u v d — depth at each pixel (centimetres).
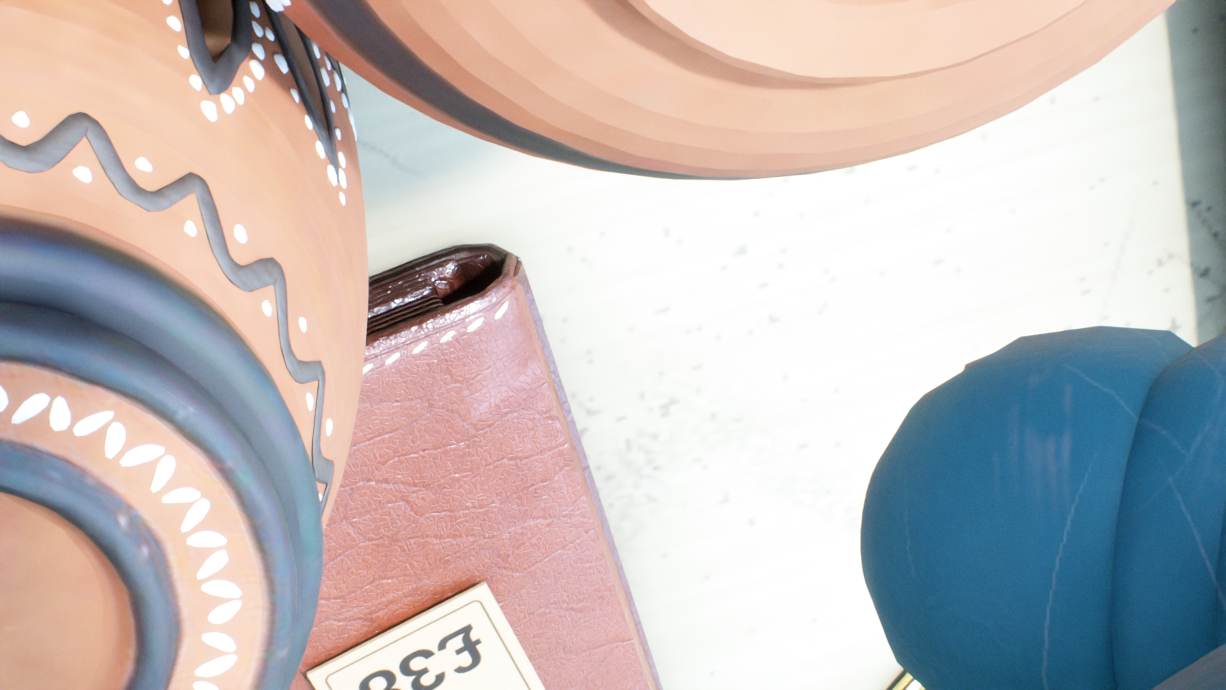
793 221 44.6
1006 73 29.7
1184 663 10.7
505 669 45.1
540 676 45.5
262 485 29.0
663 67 28.5
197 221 29.6
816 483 47.2
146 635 29.2
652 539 46.9
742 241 44.5
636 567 47.0
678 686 48.5
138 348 28.1
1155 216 46.3
